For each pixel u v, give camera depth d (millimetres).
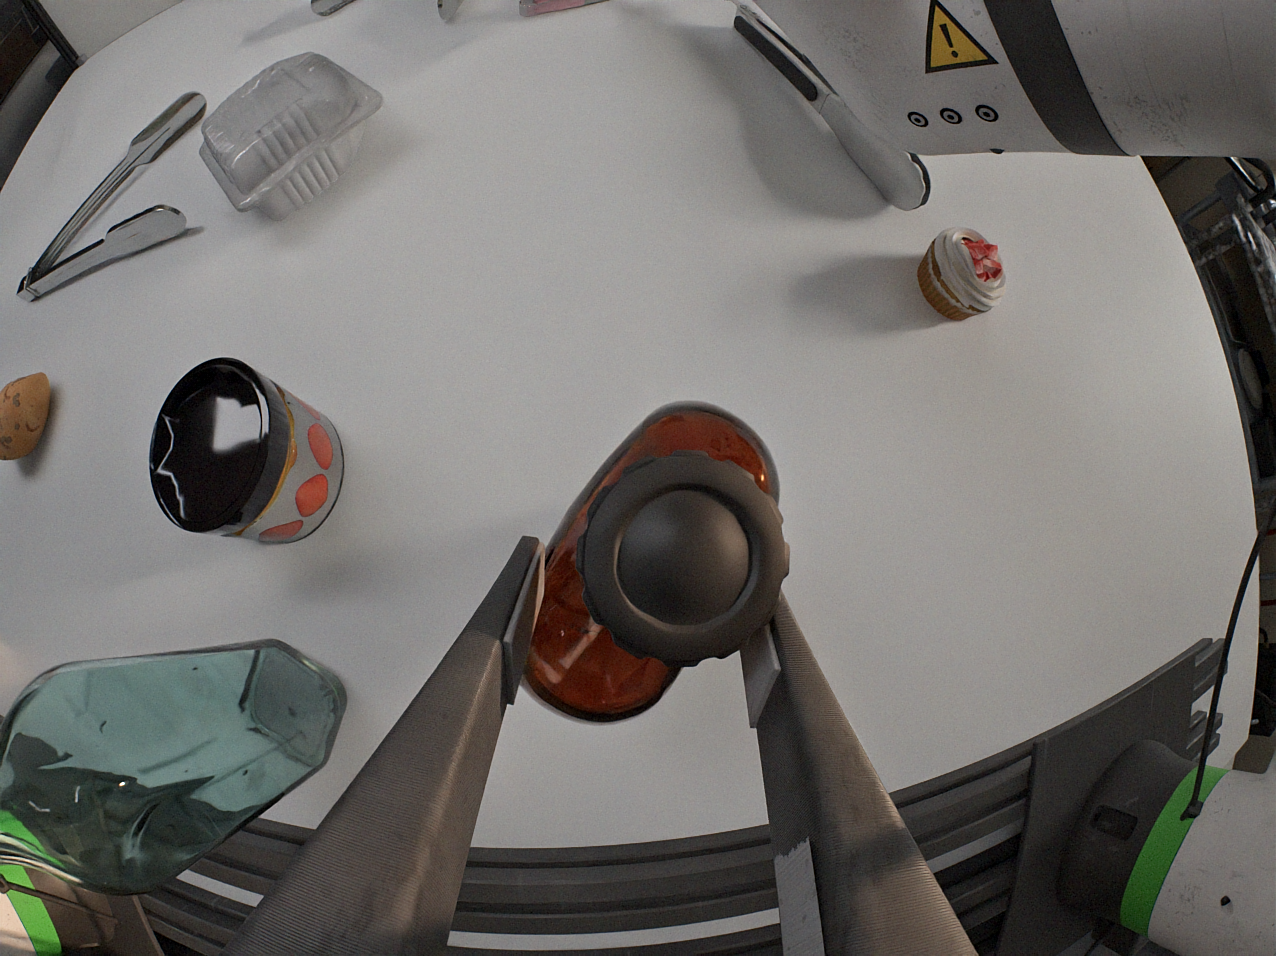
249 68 334
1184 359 375
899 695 280
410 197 313
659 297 313
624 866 224
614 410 297
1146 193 435
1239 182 697
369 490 276
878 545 297
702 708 271
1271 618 972
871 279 332
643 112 344
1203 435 359
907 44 113
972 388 324
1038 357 338
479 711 61
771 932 235
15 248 272
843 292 327
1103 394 342
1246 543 346
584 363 300
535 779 255
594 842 250
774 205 336
